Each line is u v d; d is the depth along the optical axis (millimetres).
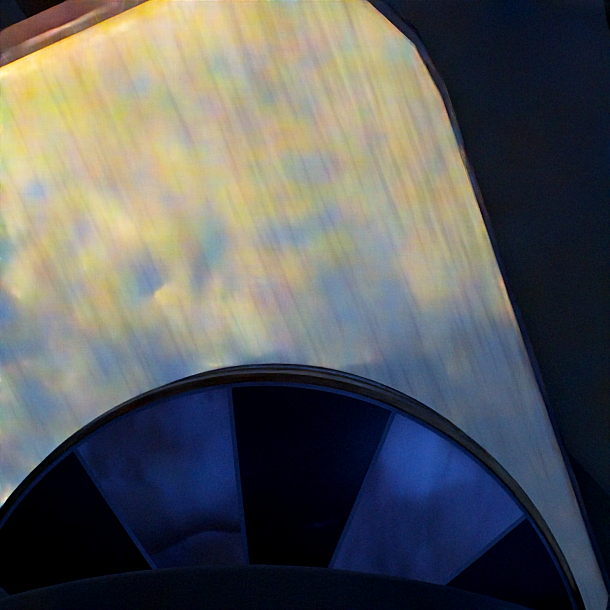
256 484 187
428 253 313
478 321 321
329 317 312
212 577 72
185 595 69
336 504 186
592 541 353
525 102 623
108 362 302
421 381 322
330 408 189
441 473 188
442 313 318
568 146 600
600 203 597
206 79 289
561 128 598
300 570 73
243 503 186
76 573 187
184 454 188
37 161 285
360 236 308
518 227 715
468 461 189
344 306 312
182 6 283
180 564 186
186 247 299
